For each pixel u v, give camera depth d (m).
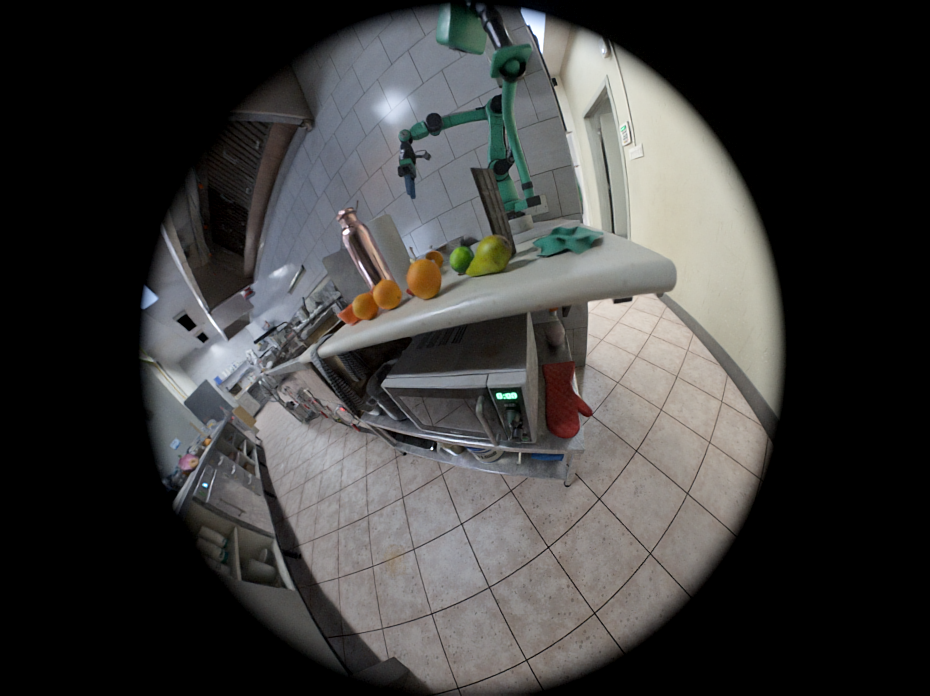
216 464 0.655
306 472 1.317
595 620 0.232
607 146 1.381
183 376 1.959
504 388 0.356
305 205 0.910
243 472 0.938
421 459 1.082
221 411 2.097
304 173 0.745
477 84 0.375
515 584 0.436
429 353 0.559
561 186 0.568
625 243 0.193
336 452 1.406
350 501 0.967
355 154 0.653
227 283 1.413
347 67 0.321
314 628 0.238
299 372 0.899
